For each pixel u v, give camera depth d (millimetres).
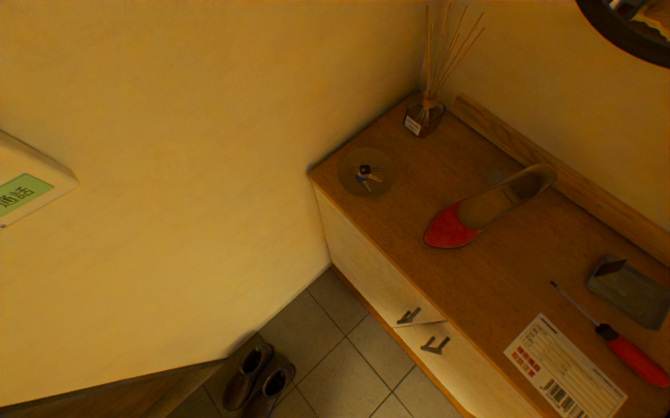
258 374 1243
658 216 481
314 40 382
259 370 1234
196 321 765
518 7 438
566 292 504
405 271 521
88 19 223
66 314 421
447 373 898
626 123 431
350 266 1001
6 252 303
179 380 1245
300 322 1350
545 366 459
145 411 1218
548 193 579
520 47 470
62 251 344
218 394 1240
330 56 424
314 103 474
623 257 527
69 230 331
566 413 436
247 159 455
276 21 326
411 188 587
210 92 330
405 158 615
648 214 490
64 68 233
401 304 758
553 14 413
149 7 241
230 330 1038
